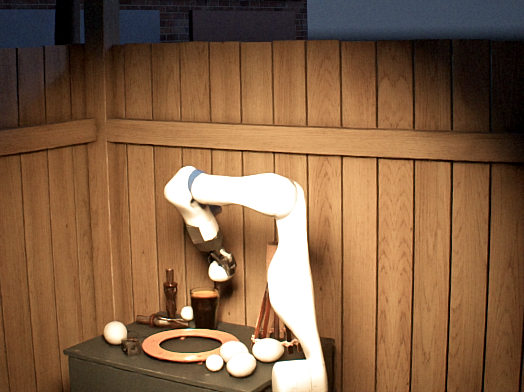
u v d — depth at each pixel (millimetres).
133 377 2291
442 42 2373
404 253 2445
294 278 1900
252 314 2695
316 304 2585
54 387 2776
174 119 2809
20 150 2627
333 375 2564
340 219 2539
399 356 2458
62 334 2819
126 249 2926
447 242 2381
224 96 2716
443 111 2378
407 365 2446
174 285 2693
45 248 2768
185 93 2785
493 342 2319
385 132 2416
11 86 2659
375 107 2476
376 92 2479
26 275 2694
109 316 2922
